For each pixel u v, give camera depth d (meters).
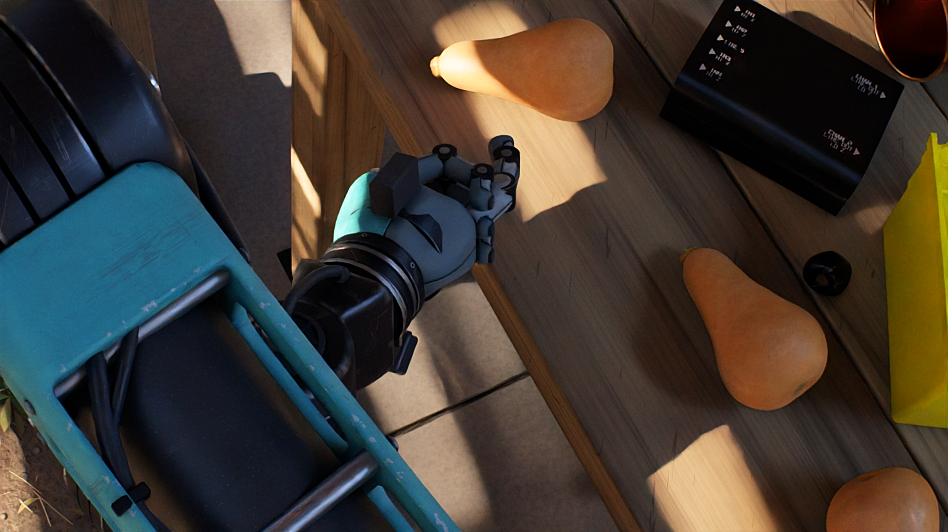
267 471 0.364
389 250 0.670
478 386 1.629
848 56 0.855
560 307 0.805
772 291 0.822
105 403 0.354
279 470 0.365
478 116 0.867
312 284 0.626
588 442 0.768
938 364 0.715
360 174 1.359
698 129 0.860
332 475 0.367
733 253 0.833
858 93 0.840
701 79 0.835
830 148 0.818
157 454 0.364
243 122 1.785
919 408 0.747
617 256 0.825
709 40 0.850
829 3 0.942
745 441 0.771
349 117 1.244
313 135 1.276
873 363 0.803
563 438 1.605
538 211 0.836
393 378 1.625
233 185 1.737
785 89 0.836
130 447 0.367
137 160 0.378
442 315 1.672
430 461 1.577
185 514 0.363
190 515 0.362
